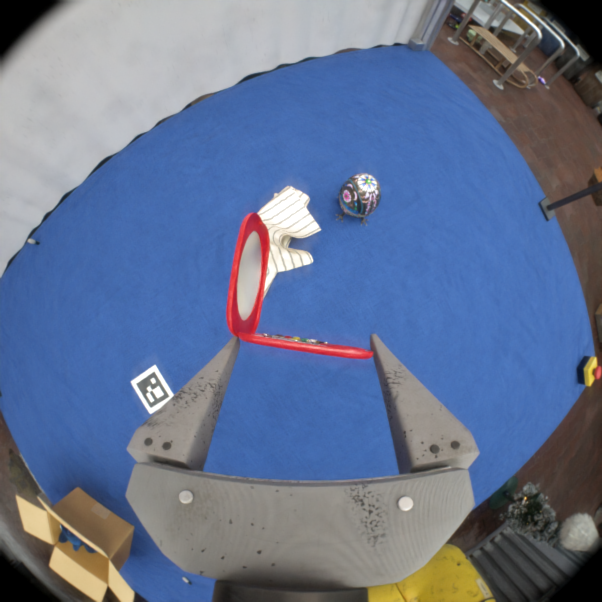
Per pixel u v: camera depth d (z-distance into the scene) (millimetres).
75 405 458
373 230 487
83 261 471
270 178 486
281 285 480
